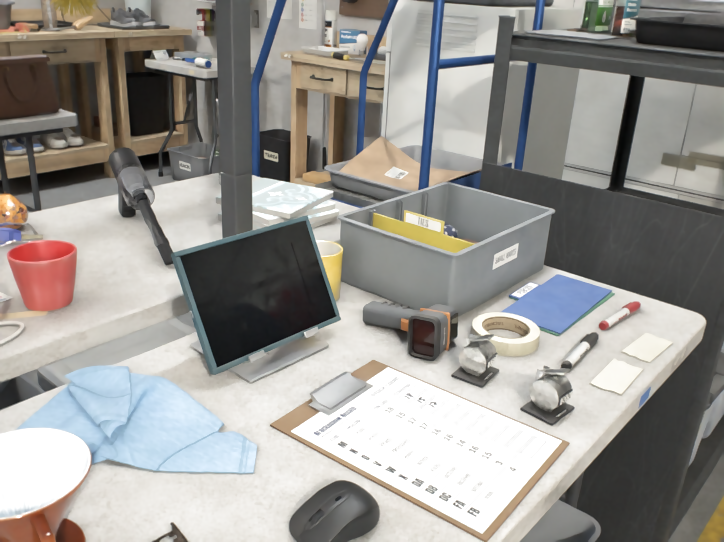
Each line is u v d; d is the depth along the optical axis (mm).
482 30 2076
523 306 1292
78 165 4337
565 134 2489
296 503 795
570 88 2413
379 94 3319
